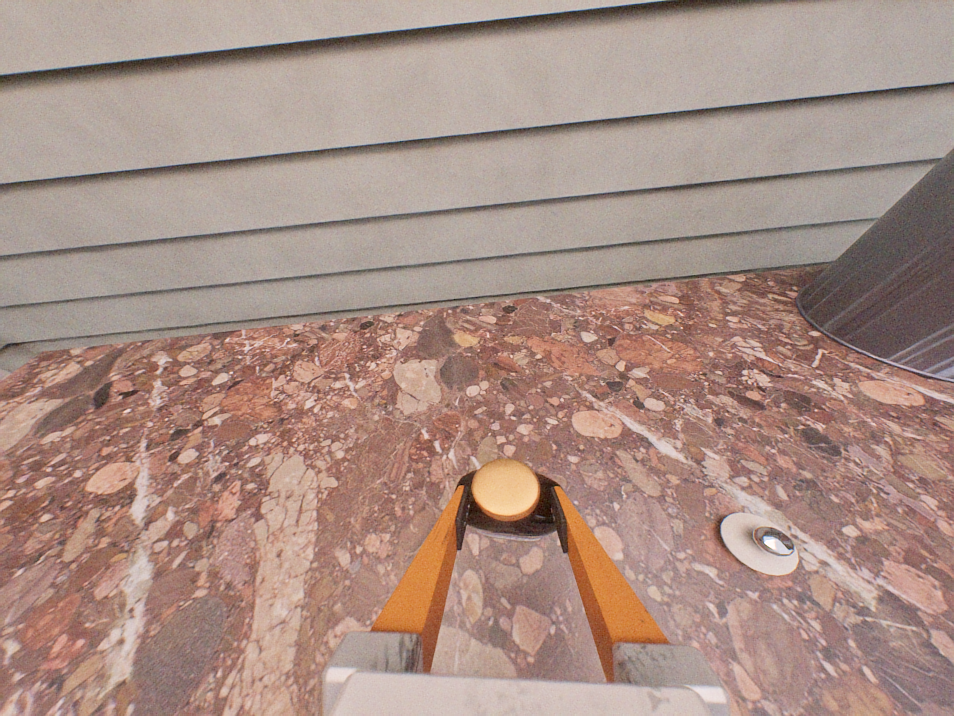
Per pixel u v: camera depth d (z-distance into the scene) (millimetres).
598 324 421
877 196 590
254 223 538
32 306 668
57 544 262
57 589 236
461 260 651
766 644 184
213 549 249
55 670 202
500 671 185
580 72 406
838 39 398
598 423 306
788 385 322
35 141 423
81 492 296
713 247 667
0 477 316
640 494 253
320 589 223
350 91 405
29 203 492
